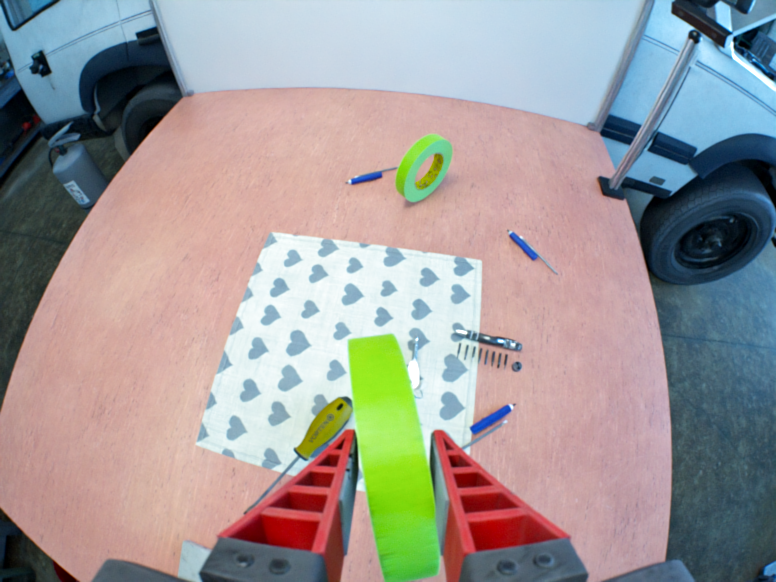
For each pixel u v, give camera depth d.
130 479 0.374
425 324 0.521
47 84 0.864
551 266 0.575
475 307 0.537
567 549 0.056
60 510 0.317
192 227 0.615
